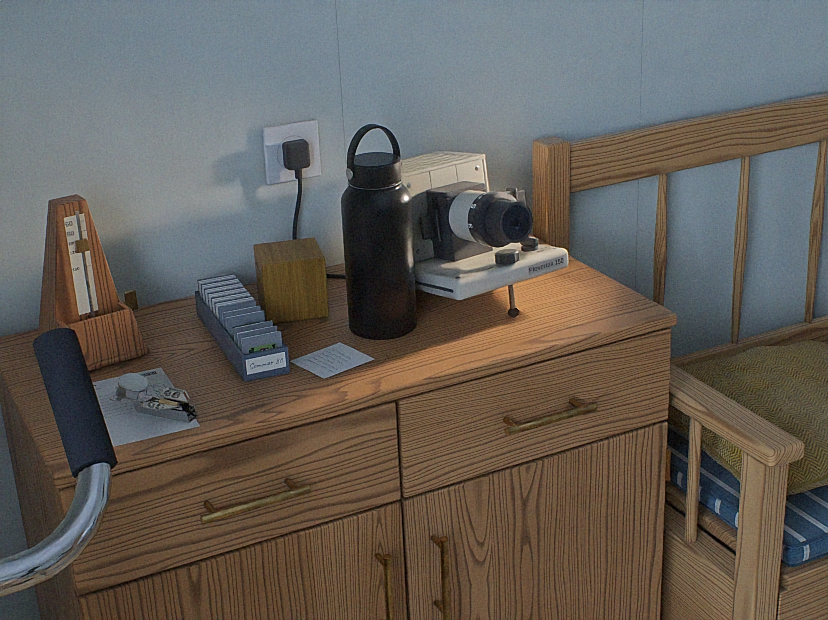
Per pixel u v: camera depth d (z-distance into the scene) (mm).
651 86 2120
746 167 2201
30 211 1727
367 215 1613
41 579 872
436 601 1702
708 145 2139
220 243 1867
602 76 2070
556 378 1671
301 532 1572
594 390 1707
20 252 1739
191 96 1774
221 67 1779
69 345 949
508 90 1999
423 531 1656
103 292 1651
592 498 1772
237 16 1765
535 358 1638
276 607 1591
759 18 2174
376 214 1612
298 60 1826
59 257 1603
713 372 2039
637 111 2124
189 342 1703
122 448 1444
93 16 1678
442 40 1919
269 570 1568
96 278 1640
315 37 1826
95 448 913
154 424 1493
